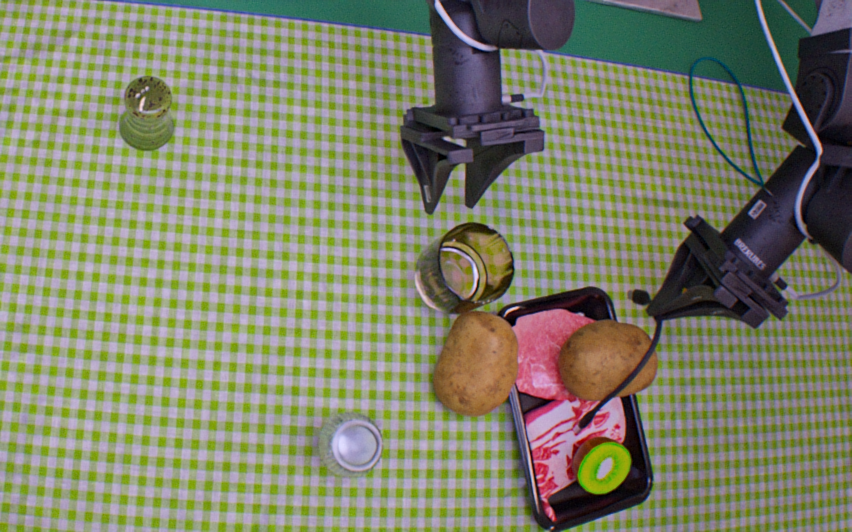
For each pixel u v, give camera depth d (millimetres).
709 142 804
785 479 667
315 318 710
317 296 717
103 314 700
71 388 675
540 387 681
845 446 680
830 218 451
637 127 803
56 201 735
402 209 752
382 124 783
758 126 817
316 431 673
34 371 678
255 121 776
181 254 724
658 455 675
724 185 785
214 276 719
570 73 821
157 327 699
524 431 651
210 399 679
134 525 636
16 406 666
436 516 649
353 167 765
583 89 815
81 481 647
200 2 823
